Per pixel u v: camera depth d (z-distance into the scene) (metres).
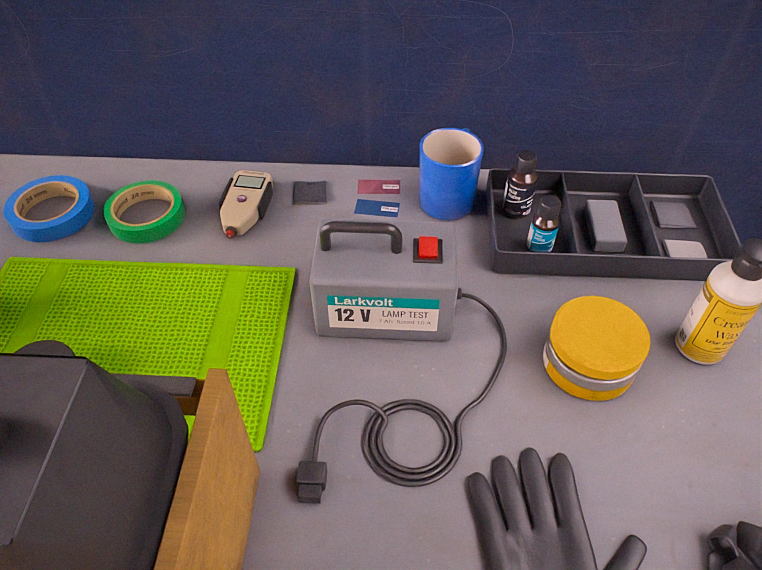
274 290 0.790
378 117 0.998
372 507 0.616
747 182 1.082
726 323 0.662
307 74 0.951
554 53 0.903
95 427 0.408
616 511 0.613
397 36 0.897
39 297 0.783
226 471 0.514
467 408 0.680
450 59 0.918
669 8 0.849
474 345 0.739
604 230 0.824
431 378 0.710
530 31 0.880
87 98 1.004
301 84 0.964
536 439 0.662
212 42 0.922
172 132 1.044
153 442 0.447
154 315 0.765
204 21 0.899
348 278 0.675
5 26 0.920
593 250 0.828
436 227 0.724
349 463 0.645
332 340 0.744
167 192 0.880
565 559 0.581
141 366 0.718
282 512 0.613
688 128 0.993
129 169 0.945
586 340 0.667
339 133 1.026
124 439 0.423
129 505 0.414
